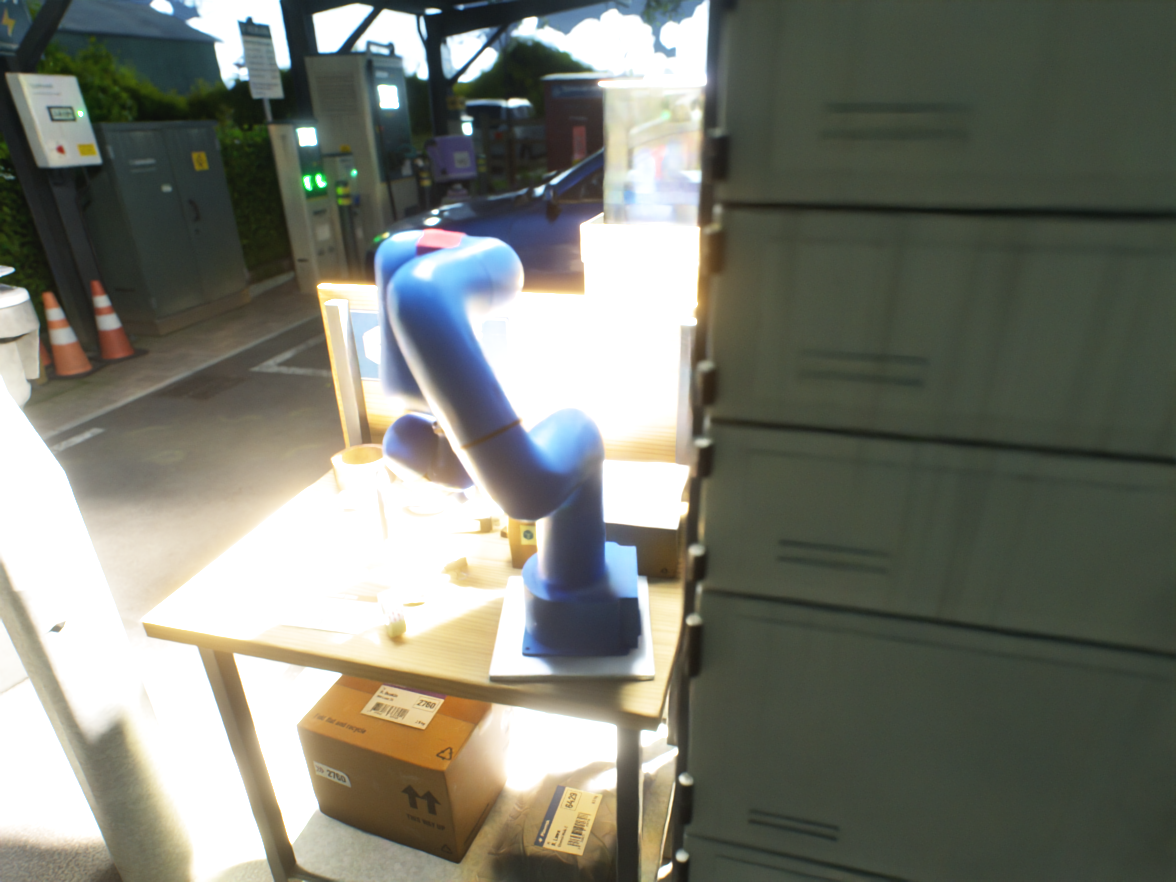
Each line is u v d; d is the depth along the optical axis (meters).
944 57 0.388
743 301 0.471
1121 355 0.428
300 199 5.952
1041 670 0.529
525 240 4.136
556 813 1.249
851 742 0.601
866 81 0.401
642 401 1.166
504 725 1.307
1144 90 0.373
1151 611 0.489
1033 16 0.371
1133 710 0.524
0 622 1.987
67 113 4.383
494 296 0.715
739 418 0.506
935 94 0.396
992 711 0.554
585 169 4.078
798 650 0.575
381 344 0.804
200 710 1.977
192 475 3.238
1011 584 0.506
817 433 0.497
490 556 1.055
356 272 6.587
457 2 9.088
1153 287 0.409
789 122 0.419
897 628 0.545
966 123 0.398
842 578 0.538
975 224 0.419
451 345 0.647
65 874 1.564
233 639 0.900
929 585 0.522
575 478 0.734
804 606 0.559
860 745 0.600
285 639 0.894
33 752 1.858
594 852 1.179
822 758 0.616
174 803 1.468
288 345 4.970
